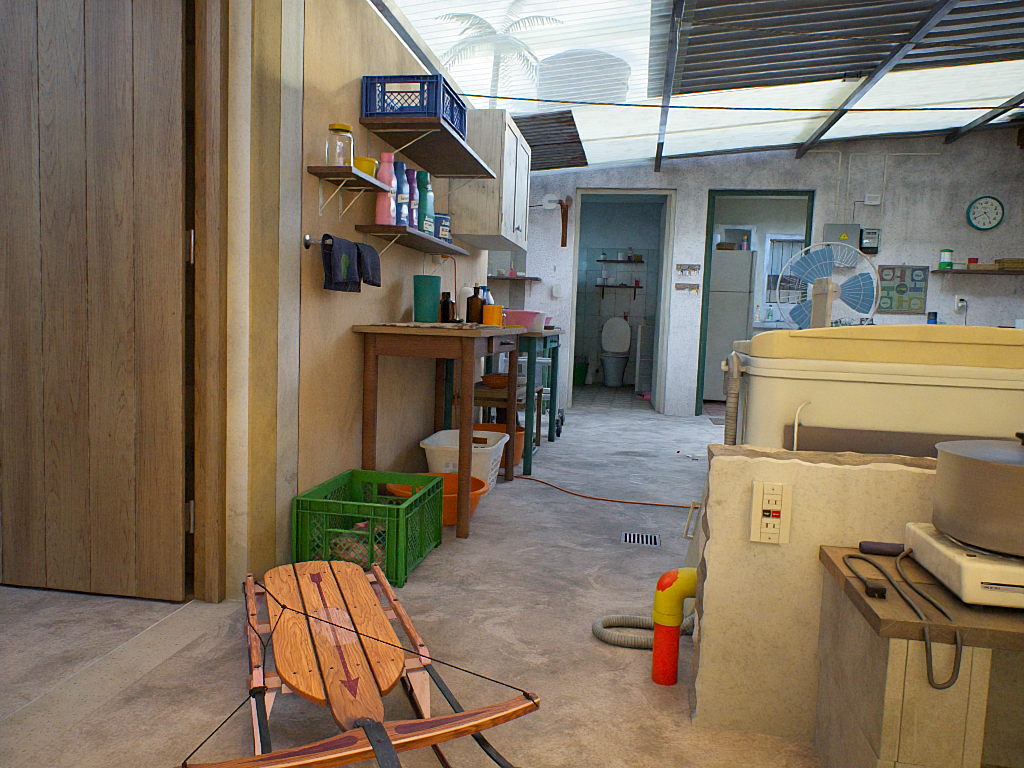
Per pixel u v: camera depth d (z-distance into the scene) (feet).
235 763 3.477
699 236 21.229
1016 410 5.345
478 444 12.095
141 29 6.248
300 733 4.702
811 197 20.823
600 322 32.135
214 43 6.275
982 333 5.342
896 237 20.299
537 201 21.981
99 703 4.963
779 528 4.640
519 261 22.217
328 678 4.478
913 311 20.295
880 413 5.512
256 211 6.561
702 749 4.695
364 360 8.995
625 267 31.760
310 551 7.448
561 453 14.877
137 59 6.274
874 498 4.655
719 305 25.250
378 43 9.269
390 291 10.211
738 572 4.842
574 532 9.381
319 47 7.631
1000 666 4.599
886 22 12.175
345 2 8.214
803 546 4.755
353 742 3.683
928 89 15.757
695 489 12.092
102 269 6.476
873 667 3.730
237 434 6.674
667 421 20.355
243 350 6.599
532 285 22.203
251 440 6.686
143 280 6.428
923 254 20.211
